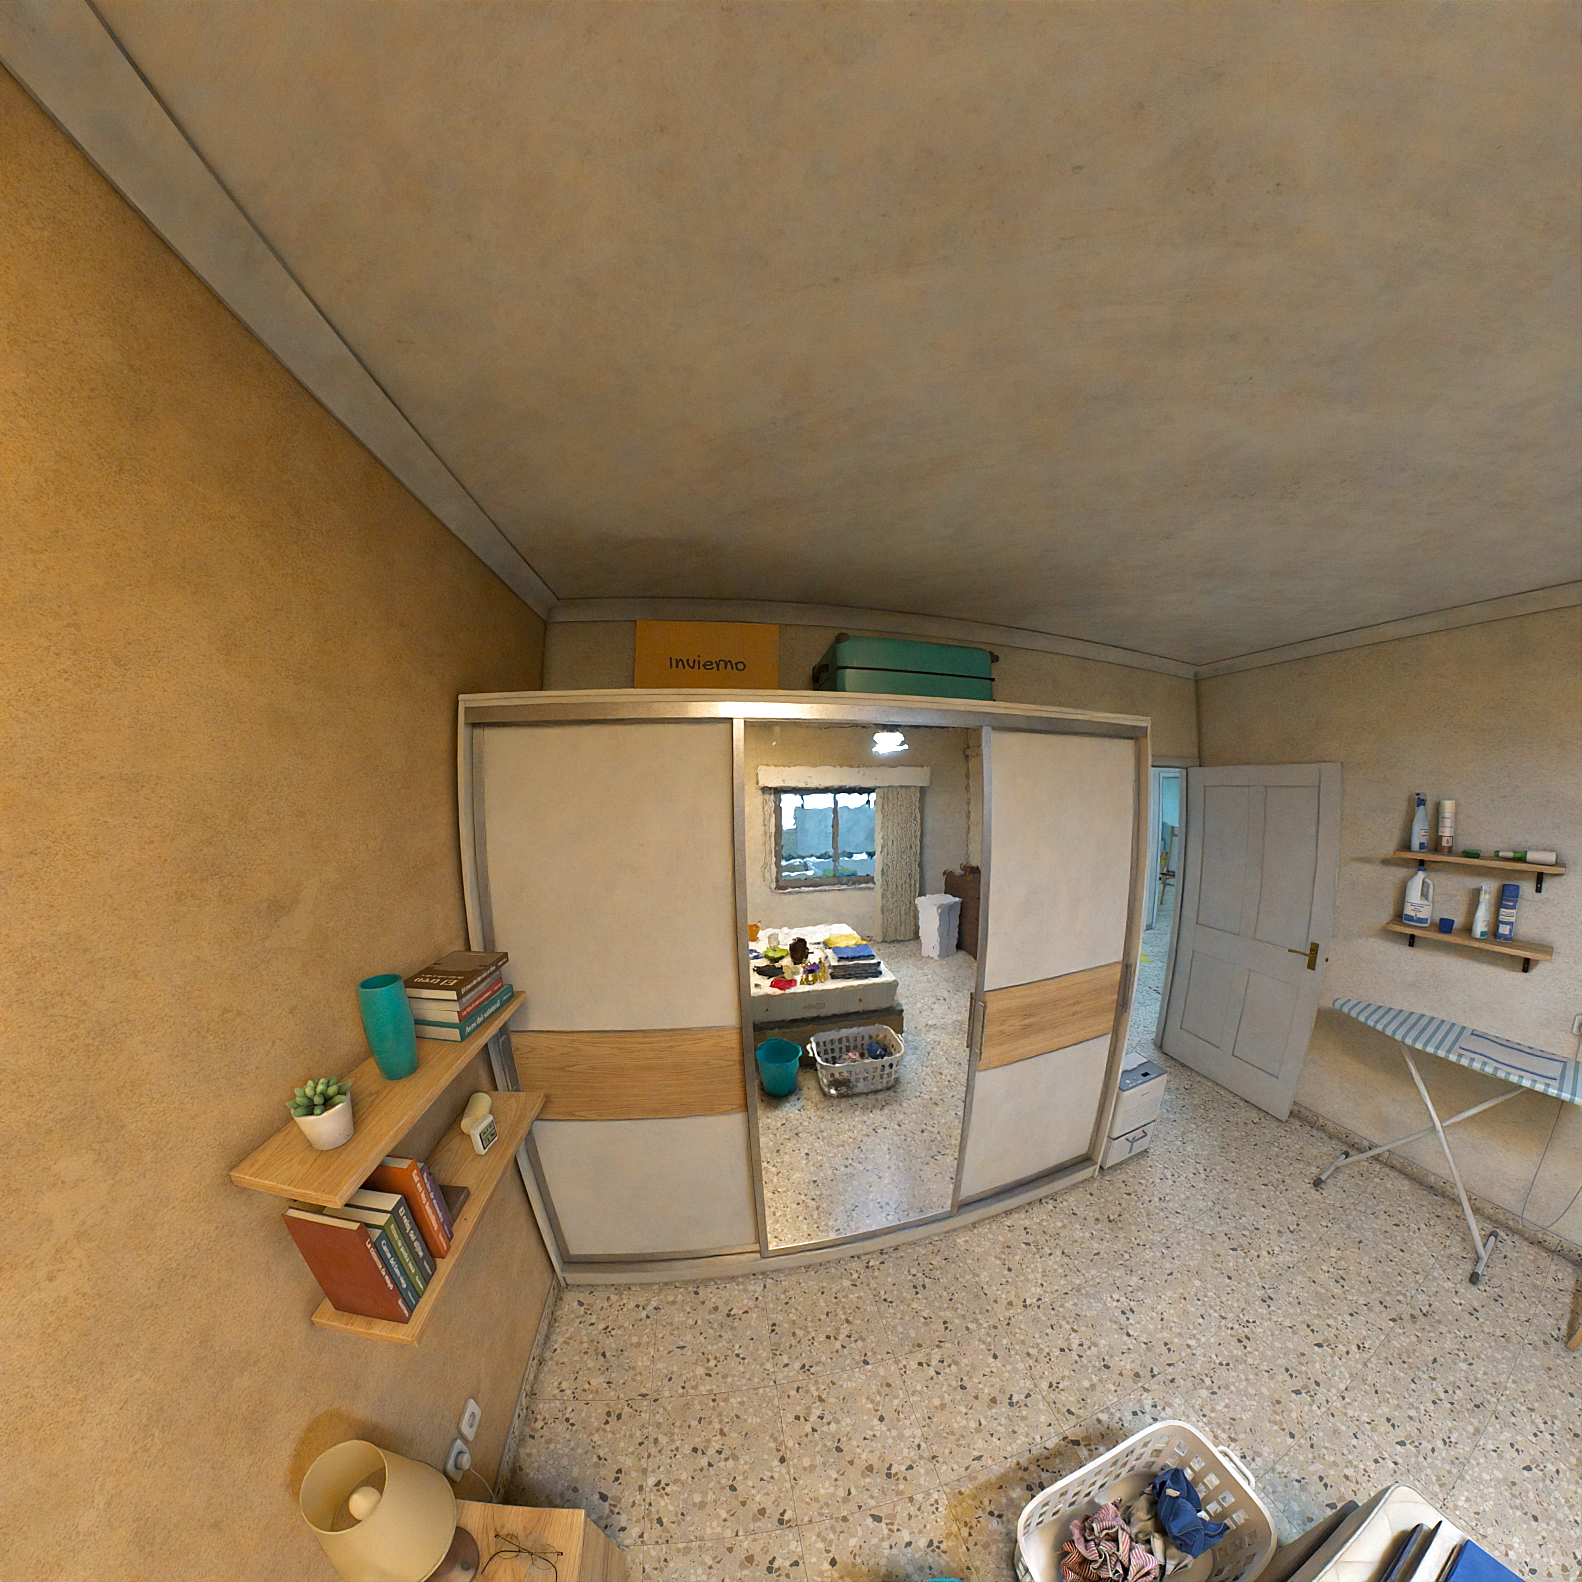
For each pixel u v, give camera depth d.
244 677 0.410
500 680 1.273
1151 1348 0.787
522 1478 0.463
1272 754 1.927
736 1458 0.622
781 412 0.749
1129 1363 0.762
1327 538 0.862
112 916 0.220
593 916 1.163
